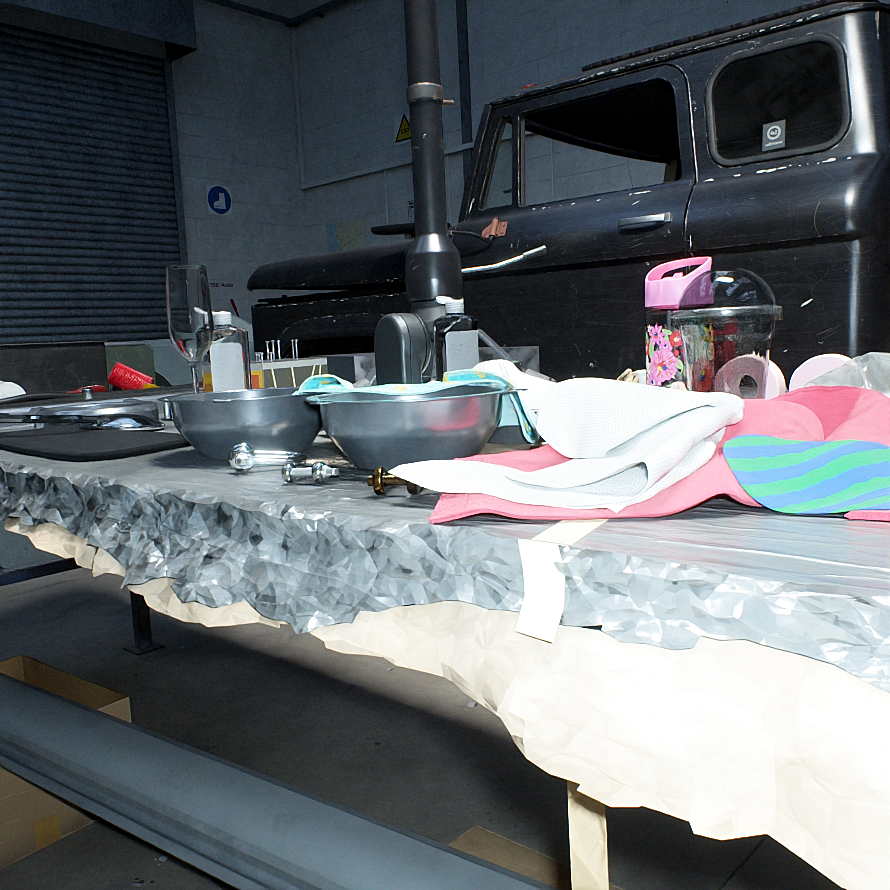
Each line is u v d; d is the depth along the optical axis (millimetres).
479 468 554
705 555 393
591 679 376
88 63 7542
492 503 489
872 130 2498
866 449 497
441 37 7895
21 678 2000
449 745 1916
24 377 2059
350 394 778
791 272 2605
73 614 3024
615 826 1572
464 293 3426
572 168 7131
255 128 8948
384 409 652
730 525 451
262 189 9048
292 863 1078
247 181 8905
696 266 2796
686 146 2857
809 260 2568
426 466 557
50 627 2891
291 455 732
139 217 7961
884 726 304
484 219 3383
